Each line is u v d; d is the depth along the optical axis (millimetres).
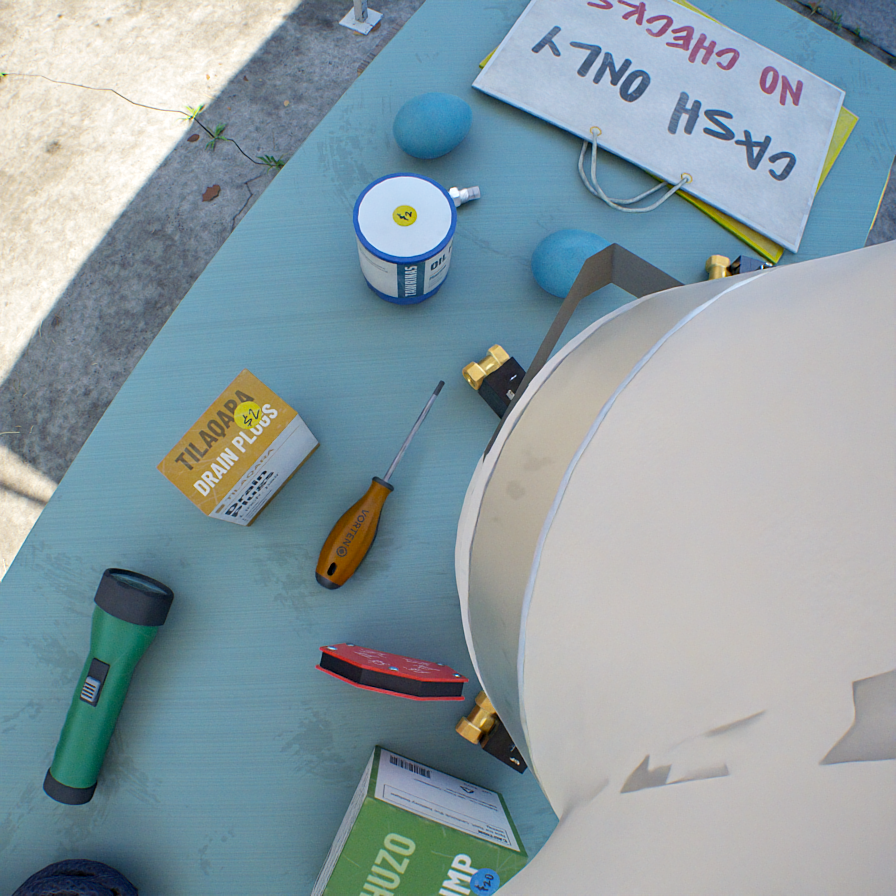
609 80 587
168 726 475
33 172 1427
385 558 506
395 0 1554
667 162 569
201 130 1457
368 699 485
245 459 406
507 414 112
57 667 479
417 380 534
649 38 603
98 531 501
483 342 542
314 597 498
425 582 503
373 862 353
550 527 55
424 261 458
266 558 503
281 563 502
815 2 1620
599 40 598
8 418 1309
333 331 539
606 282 80
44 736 468
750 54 607
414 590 502
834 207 584
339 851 369
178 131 1456
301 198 562
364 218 457
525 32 595
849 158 597
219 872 454
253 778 470
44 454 1298
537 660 52
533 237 562
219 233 1405
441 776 461
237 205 1419
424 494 516
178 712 477
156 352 531
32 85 1478
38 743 466
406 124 524
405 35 603
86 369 1336
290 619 494
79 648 483
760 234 568
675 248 566
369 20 1531
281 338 537
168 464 404
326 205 562
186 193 1423
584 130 572
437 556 507
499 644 63
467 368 512
